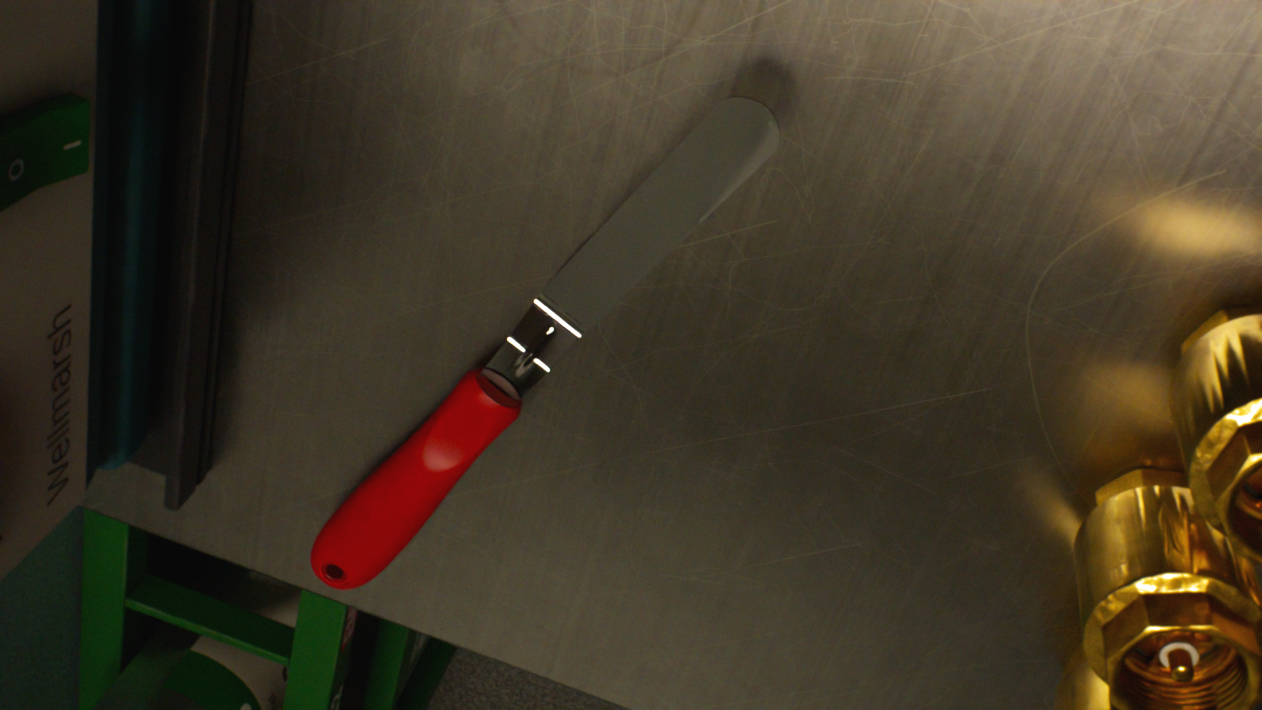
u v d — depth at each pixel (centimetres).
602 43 34.7
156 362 42.9
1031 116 33.1
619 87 35.2
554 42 35.0
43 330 33.5
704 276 37.5
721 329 38.3
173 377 41.2
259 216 40.0
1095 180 33.5
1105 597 33.4
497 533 44.3
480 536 44.5
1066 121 33.0
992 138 33.6
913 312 36.6
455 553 45.2
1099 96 32.5
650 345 39.1
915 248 35.6
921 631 42.3
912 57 33.0
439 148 37.4
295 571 47.5
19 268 31.4
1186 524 34.2
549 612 45.6
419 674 144.2
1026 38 32.2
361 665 117.2
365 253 39.8
